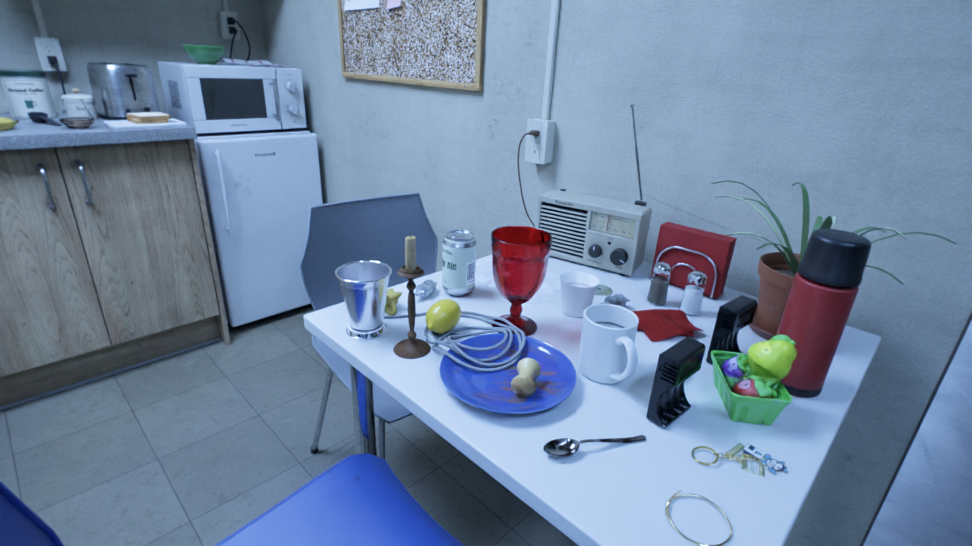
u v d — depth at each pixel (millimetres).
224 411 1721
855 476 1015
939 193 819
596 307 754
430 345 801
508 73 1388
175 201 1801
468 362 747
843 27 853
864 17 831
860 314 939
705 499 534
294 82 2067
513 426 632
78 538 1254
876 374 945
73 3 1866
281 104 2087
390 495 867
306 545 770
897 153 844
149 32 2054
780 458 602
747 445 618
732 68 989
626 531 496
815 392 713
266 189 2082
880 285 906
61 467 1460
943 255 835
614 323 763
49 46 1826
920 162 826
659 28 1070
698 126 1063
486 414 651
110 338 1785
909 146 831
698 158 1079
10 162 1460
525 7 1296
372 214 1411
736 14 961
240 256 2088
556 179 1362
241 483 1438
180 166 1778
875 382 950
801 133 934
